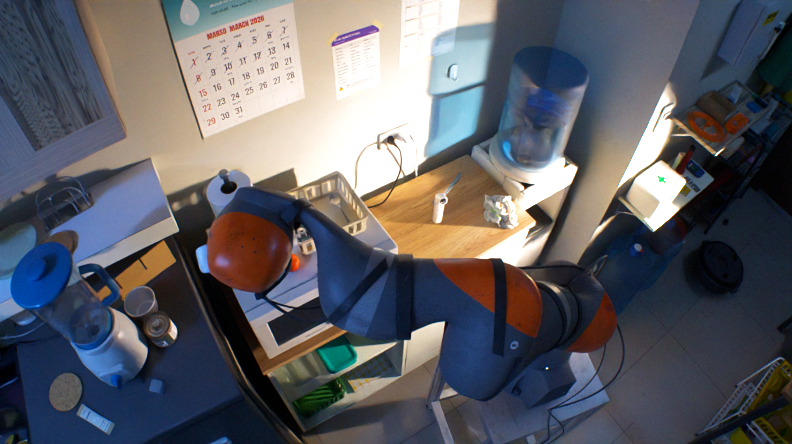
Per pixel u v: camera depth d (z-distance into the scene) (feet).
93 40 2.139
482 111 5.901
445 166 6.032
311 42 3.849
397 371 6.978
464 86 5.365
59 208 3.370
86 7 2.275
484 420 4.092
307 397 6.686
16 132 1.920
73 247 3.118
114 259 3.258
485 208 5.614
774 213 9.397
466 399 6.983
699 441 5.938
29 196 3.178
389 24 4.157
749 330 7.523
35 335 3.295
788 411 5.279
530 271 7.791
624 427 6.593
